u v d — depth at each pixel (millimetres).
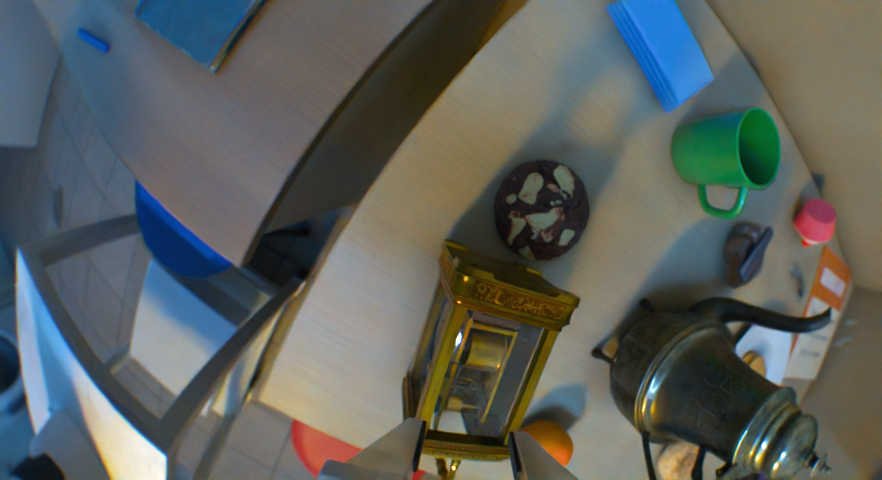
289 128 211
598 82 313
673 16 301
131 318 552
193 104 167
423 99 678
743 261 396
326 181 363
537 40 281
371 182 833
